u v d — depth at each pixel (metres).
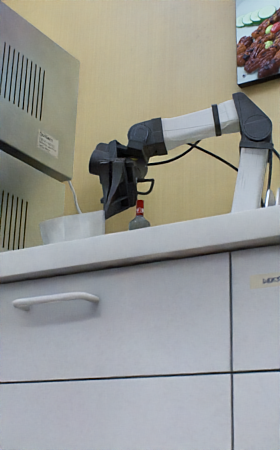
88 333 1.031
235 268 0.935
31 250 1.104
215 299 0.938
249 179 1.512
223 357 0.908
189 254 0.977
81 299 1.017
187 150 1.698
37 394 1.049
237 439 0.866
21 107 1.591
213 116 1.568
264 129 1.520
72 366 1.030
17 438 1.045
